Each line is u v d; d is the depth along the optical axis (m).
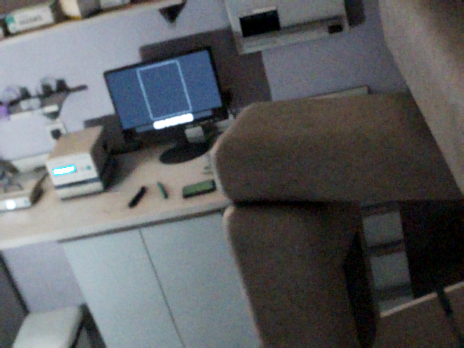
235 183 0.948
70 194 2.569
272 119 0.978
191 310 2.573
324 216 0.951
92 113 2.837
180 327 2.604
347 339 1.022
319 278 0.959
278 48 2.766
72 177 2.540
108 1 2.522
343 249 1.016
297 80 2.824
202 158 2.671
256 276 0.980
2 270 3.091
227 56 2.769
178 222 2.417
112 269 2.485
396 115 0.907
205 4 2.681
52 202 2.584
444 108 0.603
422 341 1.854
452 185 0.852
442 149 0.663
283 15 2.654
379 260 2.521
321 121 0.938
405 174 0.864
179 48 2.746
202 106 2.663
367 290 1.116
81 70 2.760
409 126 0.871
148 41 2.728
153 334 2.613
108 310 2.559
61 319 2.788
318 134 0.906
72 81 2.777
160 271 2.496
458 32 0.615
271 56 2.778
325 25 2.659
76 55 2.734
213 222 2.423
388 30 0.925
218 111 2.680
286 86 2.832
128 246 2.448
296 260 0.945
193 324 2.600
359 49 2.784
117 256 2.463
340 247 1.003
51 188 2.701
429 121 0.714
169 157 2.707
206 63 2.600
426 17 0.694
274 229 0.937
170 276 2.507
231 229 0.961
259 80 2.816
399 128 0.872
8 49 2.707
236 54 2.768
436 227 3.140
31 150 2.890
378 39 2.771
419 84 0.732
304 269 0.950
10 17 2.508
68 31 2.693
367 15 2.730
